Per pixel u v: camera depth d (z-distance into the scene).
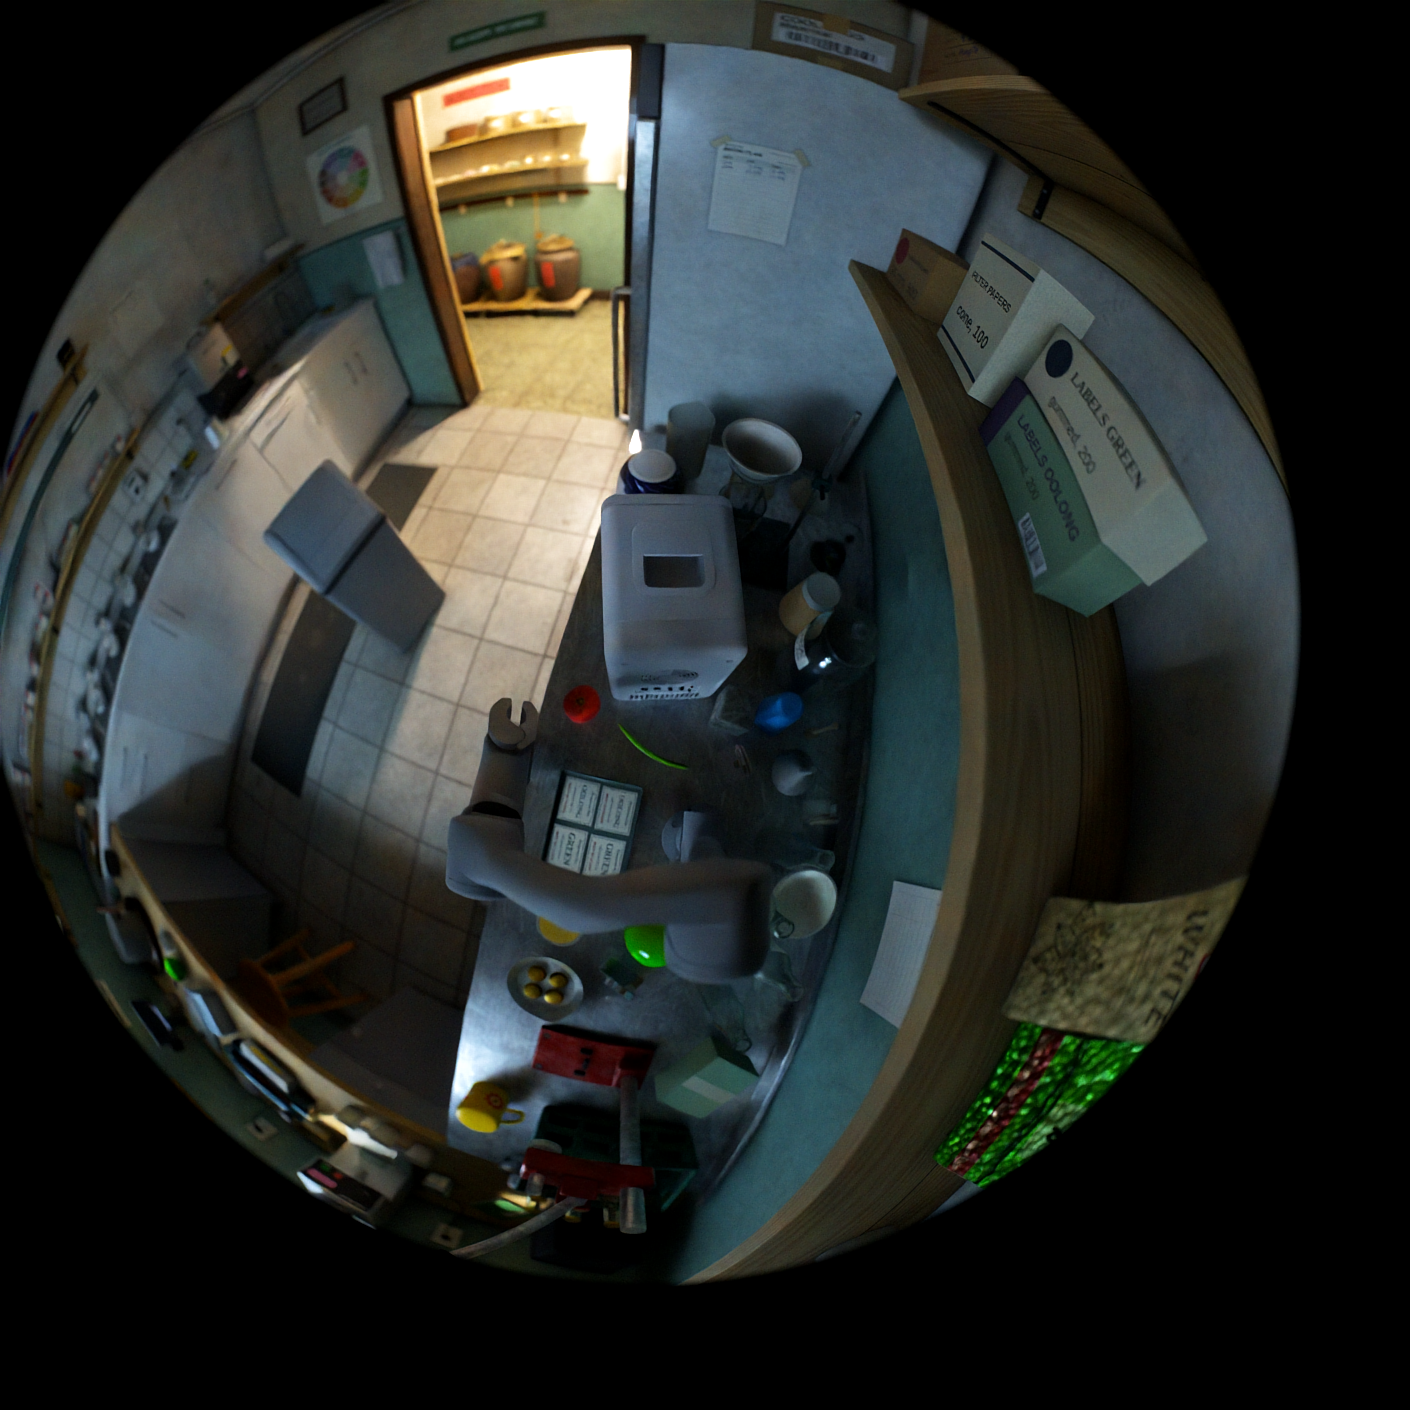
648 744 0.690
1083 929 0.070
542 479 2.023
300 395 1.331
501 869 0.260
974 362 0.264
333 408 1.592
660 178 0.448
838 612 0.573
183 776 0.915
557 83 0.999
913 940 0.333
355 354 1.561
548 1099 0.382
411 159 0.783
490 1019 0.462
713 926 0.185
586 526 1.912
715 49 0.161
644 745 0.689
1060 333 0.132
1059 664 0.172
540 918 0.536
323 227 0.975
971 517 0.211
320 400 1.477
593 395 2.315
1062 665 0.171
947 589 0.509
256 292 0.987
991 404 0.275
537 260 2.293
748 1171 0.212
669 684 0.604
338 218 0.953
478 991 0.486
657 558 0.553
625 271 1.349
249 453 1.150
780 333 0.712
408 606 1.512
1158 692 0.128
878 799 0.560
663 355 0.843
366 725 1.490
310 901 1.125
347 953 1.053
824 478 0.612
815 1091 0.289
